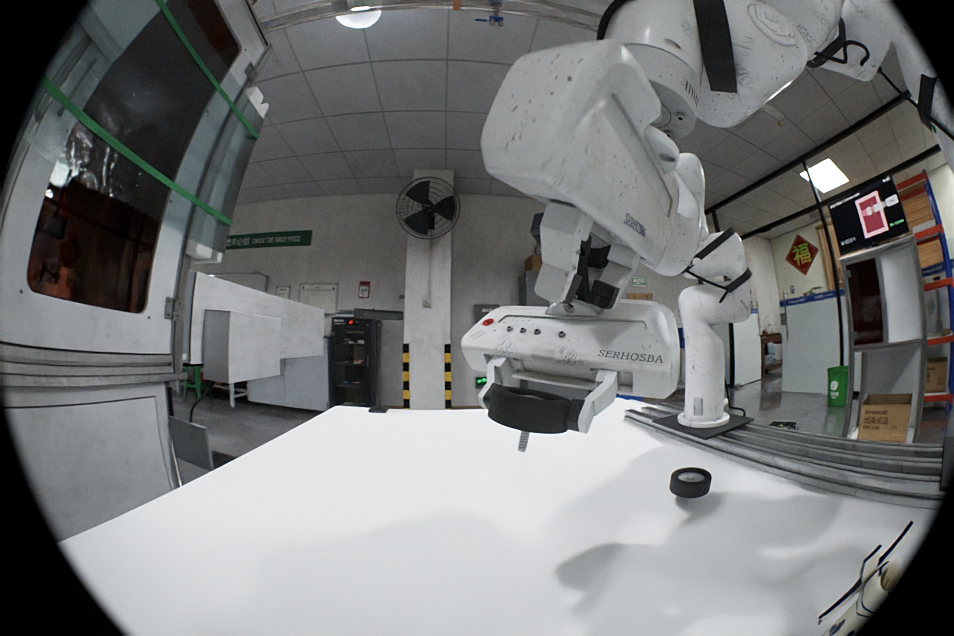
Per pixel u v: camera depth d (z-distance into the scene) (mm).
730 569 130
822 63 118
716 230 3884
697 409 494
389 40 1521
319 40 1370
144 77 192
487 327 290
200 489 223
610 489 364
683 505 273
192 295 577
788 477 224
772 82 100
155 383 363
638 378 186
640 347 195
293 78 1655
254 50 526
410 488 390
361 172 3291
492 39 1591
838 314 1757
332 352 3017
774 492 214
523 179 104
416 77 1928
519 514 322
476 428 740
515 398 178
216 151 517
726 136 2248
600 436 619
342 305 3551
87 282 179
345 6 806
